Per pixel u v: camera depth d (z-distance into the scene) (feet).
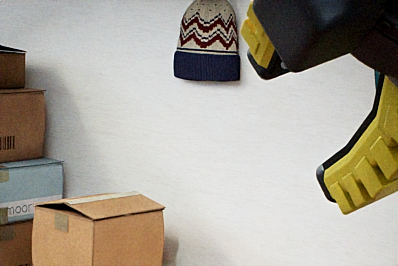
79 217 8.154
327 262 8.067
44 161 9.572
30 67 9.959
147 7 8.865
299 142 8.064
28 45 9.932
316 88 7.880
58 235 8.358
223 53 8.295
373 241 7.764
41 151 9.718
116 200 8.525
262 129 8.276
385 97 0.957
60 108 9.766
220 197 8.667
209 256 8.844
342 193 1.107
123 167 9.343
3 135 9.315
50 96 9.833
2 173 9.108
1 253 9.249
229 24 8.229
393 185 1.040
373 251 7.778
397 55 0.872
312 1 0.792
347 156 1.075
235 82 8.377
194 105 8.695
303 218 8.152
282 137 8.161
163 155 9.008
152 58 8.918
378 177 1.029
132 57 9.068
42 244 8.510
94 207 8.276
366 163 1.035
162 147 9.001
